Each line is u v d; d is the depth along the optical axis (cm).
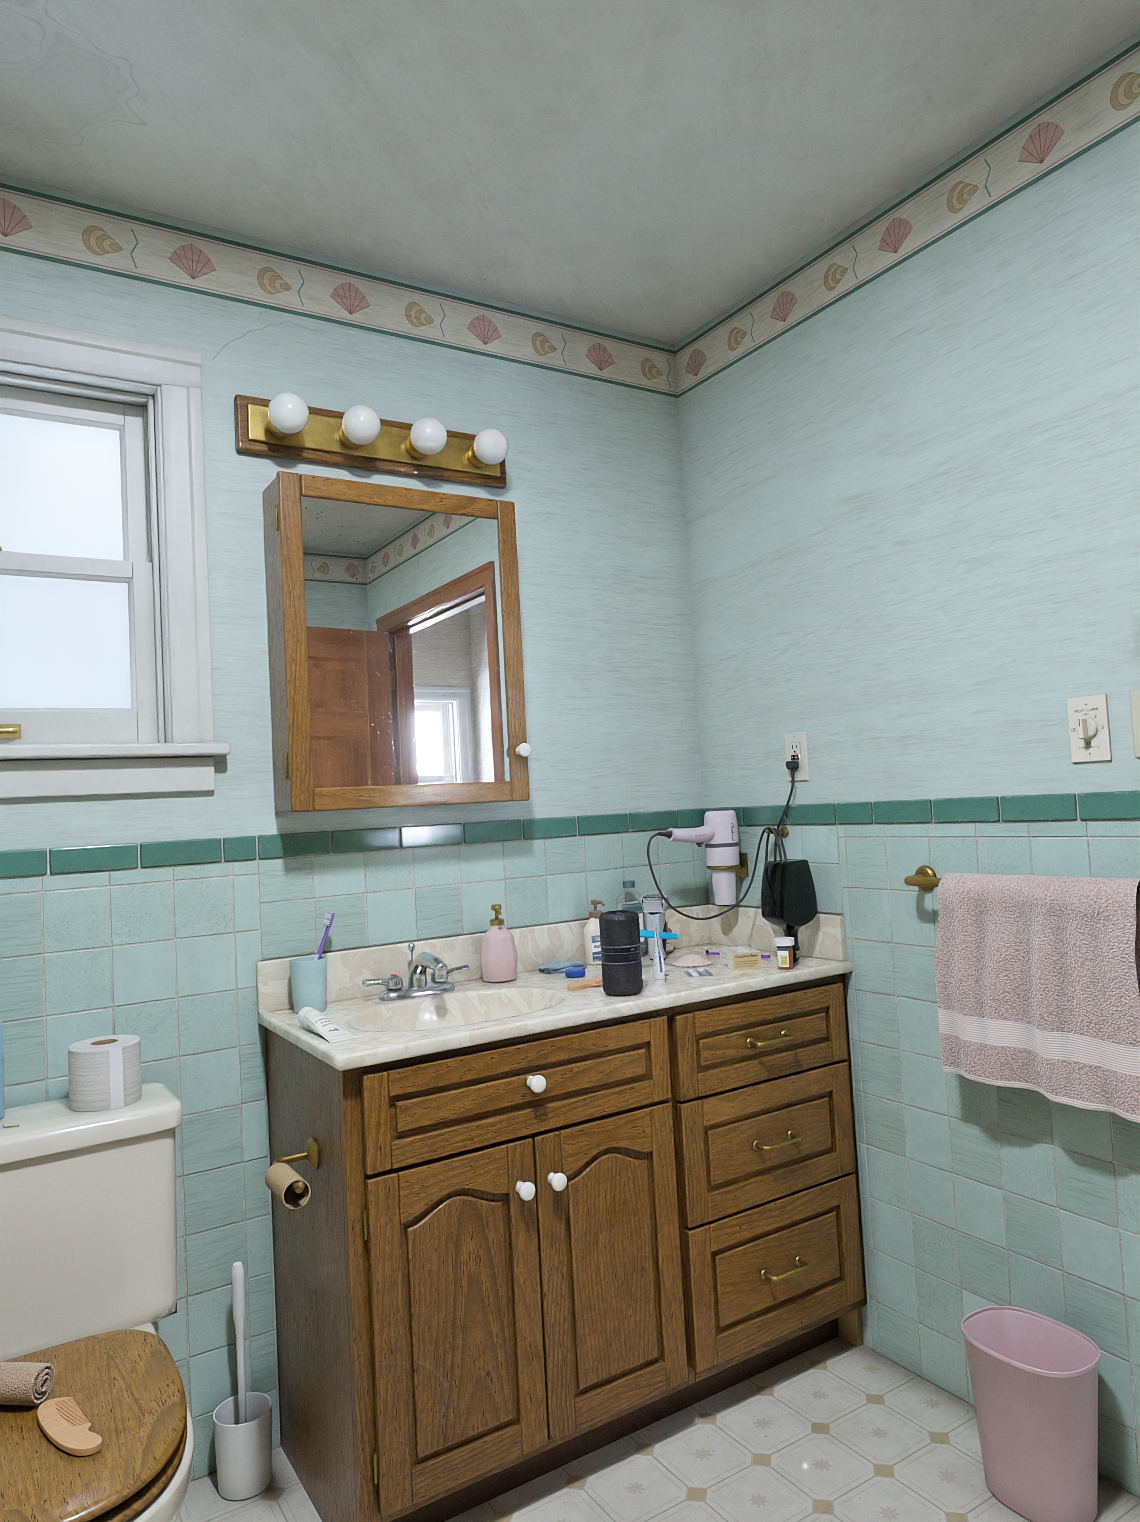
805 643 229.9
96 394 195.4
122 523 202.1
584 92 171.8
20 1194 155.5
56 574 190.2
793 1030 209.3
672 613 261.4
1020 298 182.8
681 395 266.3
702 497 259.9
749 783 246.7
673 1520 168.5
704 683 260.6
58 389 194.7
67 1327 158.0
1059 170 176.0
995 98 178.9
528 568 238.9
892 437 207.9
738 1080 200.2
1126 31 164.5
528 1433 170.2
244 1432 179.4
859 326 214.7
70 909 181.1
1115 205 167.8
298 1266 181.8
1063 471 176.4
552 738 239.1
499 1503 174.9
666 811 254.3
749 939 244.7
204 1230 189.2
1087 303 172.2
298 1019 180.0
